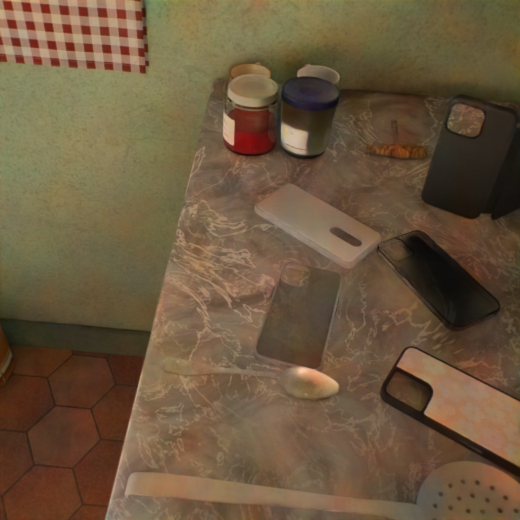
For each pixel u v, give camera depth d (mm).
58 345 1662
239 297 694
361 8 996
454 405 587
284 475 539
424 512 515
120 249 1416
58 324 1611
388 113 1013
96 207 1334
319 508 501
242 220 794
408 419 587
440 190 811
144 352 1653
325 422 580
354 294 705
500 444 559
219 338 649
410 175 885
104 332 1607
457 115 1019
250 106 845
